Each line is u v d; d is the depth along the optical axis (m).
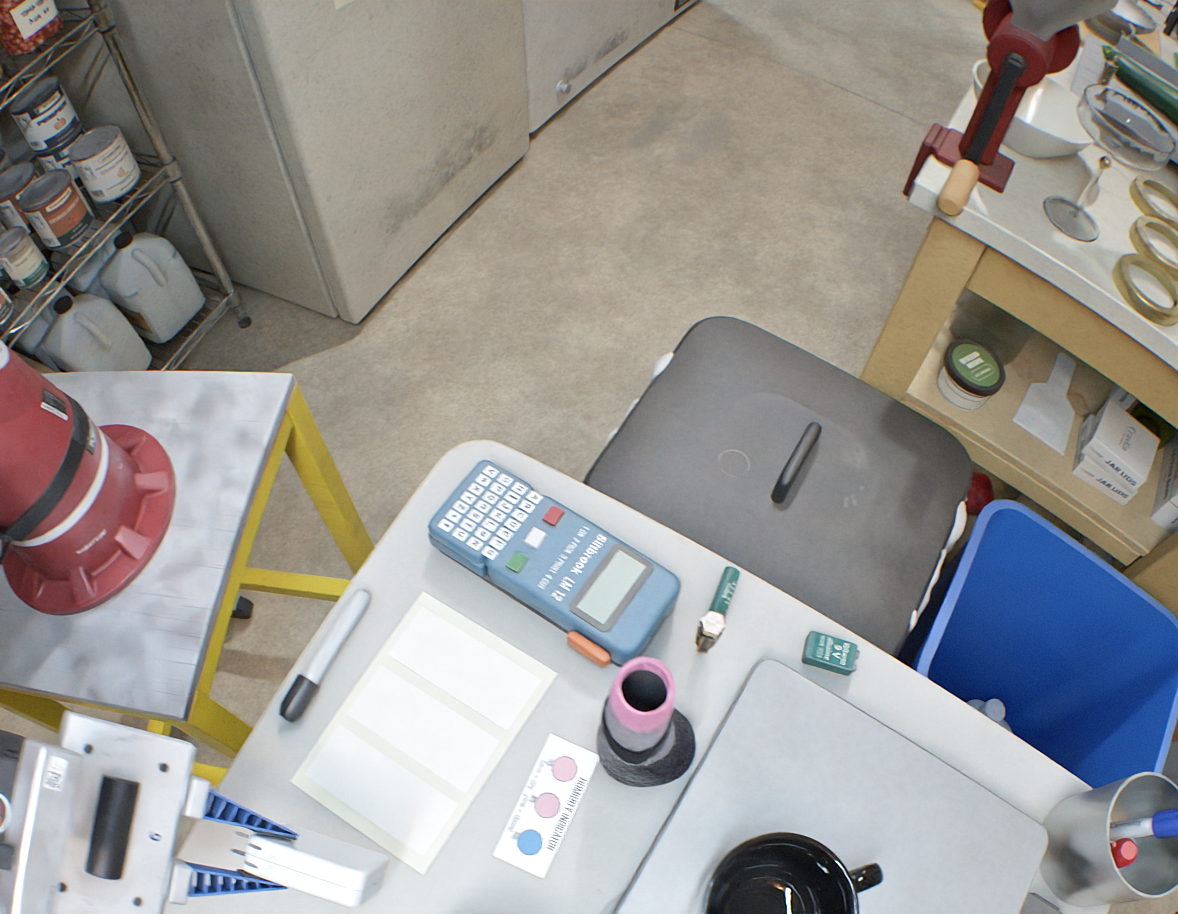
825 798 0.661
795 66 1.930
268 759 0.720
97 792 0.471
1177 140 0.633
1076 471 1.014
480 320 1.684
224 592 0.751
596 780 0.713
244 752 0.721
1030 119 0.703
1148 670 0.962
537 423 1.621
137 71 1.058
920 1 2.085
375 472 1.602
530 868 0.696
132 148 1.308
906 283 0.837
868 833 0.654
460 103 1.415
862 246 1.741
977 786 0.661
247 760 0.720
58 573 0.711
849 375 0.937
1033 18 0.471
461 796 0.710
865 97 1.899
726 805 0.661
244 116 1.104
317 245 1.408
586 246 1.733
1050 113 0.685
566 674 0.733
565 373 1.648
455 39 1.252
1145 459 0.943
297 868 0.548
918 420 0.922
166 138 1.238
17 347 1.447
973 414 1.043
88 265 1.426
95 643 0.723
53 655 0.721
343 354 1.671
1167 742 0.855
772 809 0.660
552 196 1.775
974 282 0.774
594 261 1.721
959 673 1.325
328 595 1.329
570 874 0.696
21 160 1.235
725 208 1.765
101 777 0.472
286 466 1.610
